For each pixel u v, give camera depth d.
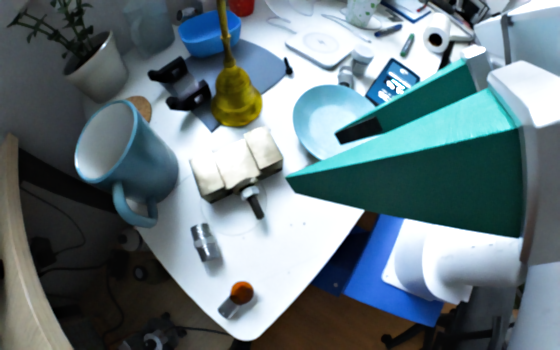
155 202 0.174
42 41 0.113
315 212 0.210
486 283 0.119
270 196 0.212
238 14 0.329
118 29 0.244
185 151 0.222
